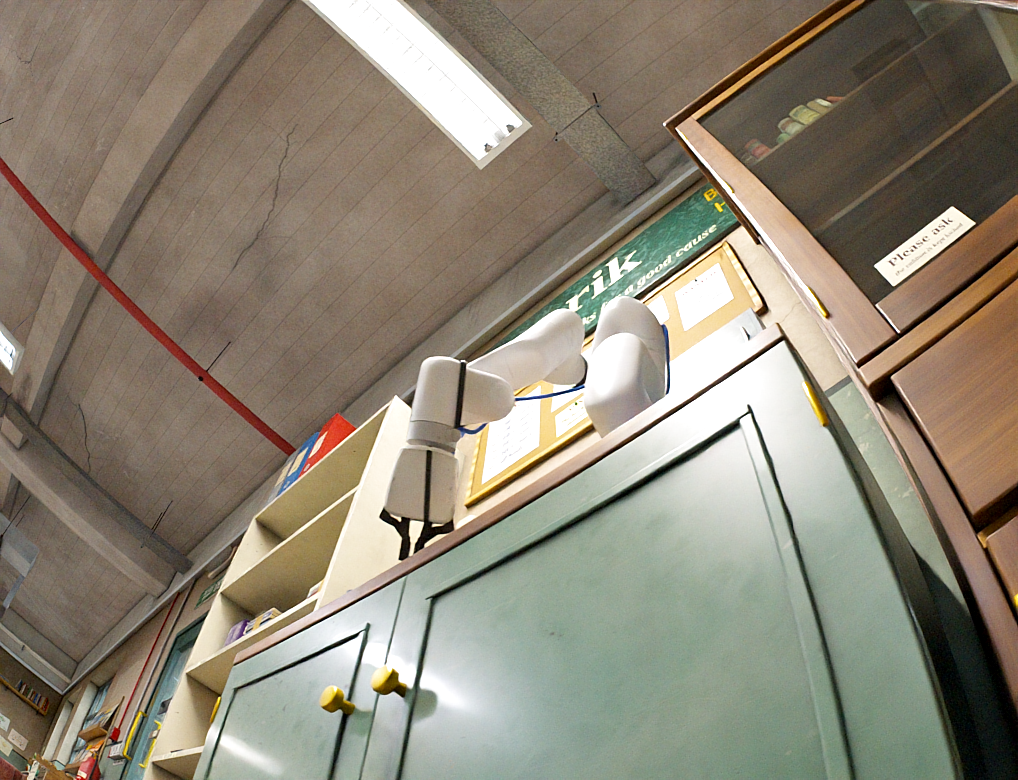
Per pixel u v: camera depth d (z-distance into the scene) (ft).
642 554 1.625
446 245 10.308
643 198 8.192
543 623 1.706
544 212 9.886
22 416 11.752
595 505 1.903
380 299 10.934
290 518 7.336
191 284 10.966
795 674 1.042
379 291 10.849
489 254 10.350
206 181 9.807
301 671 2.536
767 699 1.047
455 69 7.120
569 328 3.779
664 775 1.074
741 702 1.085
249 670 2.968
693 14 7.902
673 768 1.073
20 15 7.585
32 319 11.660
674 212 6.915
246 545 7.079
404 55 7.123
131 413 12.928
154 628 12.964
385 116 9.139
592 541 1.817
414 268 10.571
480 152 7.747
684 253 6.018
